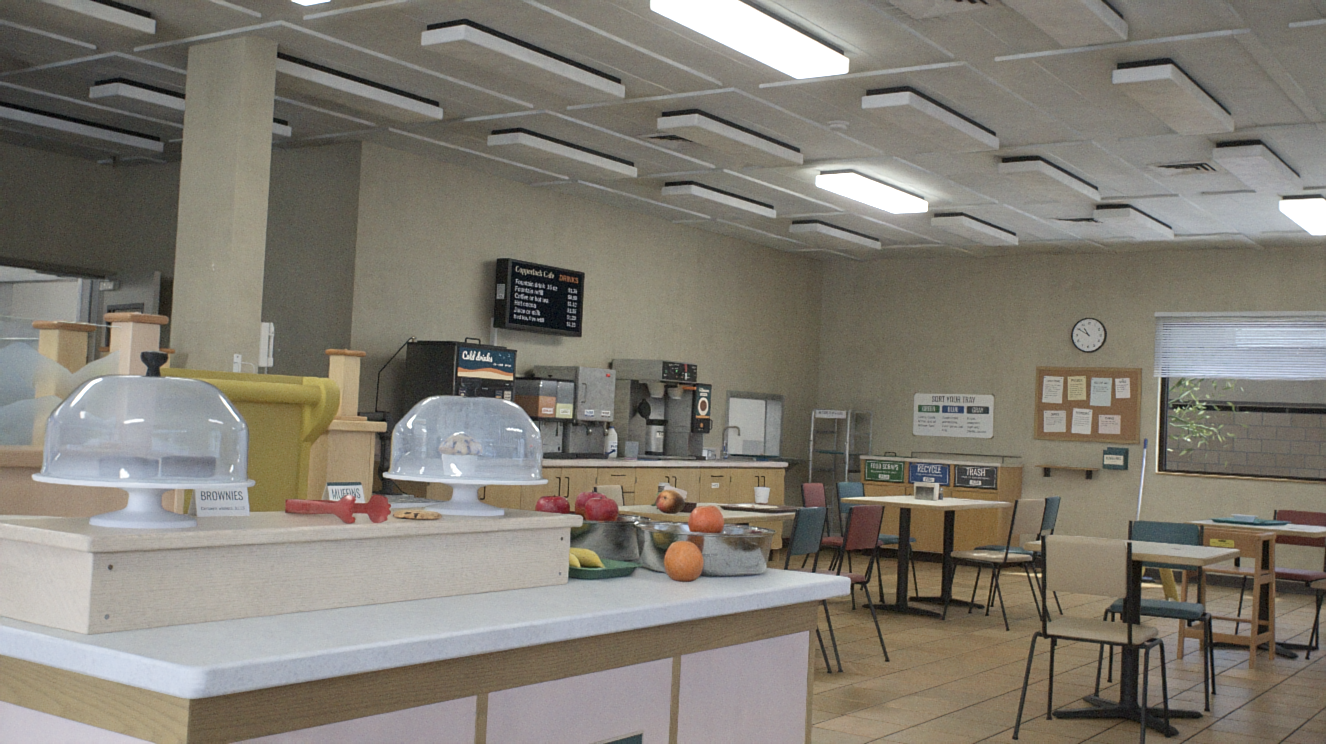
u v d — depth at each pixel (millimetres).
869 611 9369
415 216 9793
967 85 7149
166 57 7363
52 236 10406
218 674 1520
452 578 2188
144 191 10711
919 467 13340
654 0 5744
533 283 10564
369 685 1779
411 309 9775
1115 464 12764
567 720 2120
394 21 6480
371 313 9465
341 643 1698
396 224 9644
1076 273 13204
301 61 7264
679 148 9078
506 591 2283
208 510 2031
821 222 11950
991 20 6025
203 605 1805
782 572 2802
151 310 10110
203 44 6967
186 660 1537
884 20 6029
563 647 2103
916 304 14114
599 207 11537
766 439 14122
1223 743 5668
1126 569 5423
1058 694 6601
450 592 2185
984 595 10668
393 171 9613
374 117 8618
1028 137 8299
